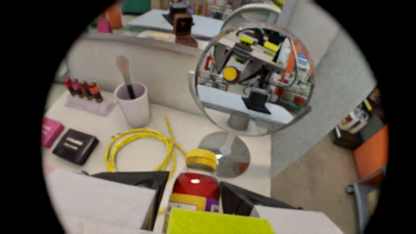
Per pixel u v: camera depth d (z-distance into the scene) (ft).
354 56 0.720
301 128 1.269
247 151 1.153
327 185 4.636
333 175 4.899
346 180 4.869
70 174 0.169
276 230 0.180
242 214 0.257
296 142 1.422
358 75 0.797
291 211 0.228
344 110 1.023
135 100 0.918
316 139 1.328
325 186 4.603
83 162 0.898
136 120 1.060
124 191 0.176
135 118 1.041
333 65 0.808
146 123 1.140
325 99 1.000
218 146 1.110
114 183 0.183
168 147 1.048
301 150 1.498
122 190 0.176
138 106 0.969
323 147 5.563
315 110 1.093
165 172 0.373
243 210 0.257
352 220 4.049
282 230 0.182
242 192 0.323
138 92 1.077
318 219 0.221
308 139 1.353
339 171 5.041
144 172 0.316
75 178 0.166
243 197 0.279
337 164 5.208
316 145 5.555
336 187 4.645
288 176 4.603
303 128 1.264
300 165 4.910
